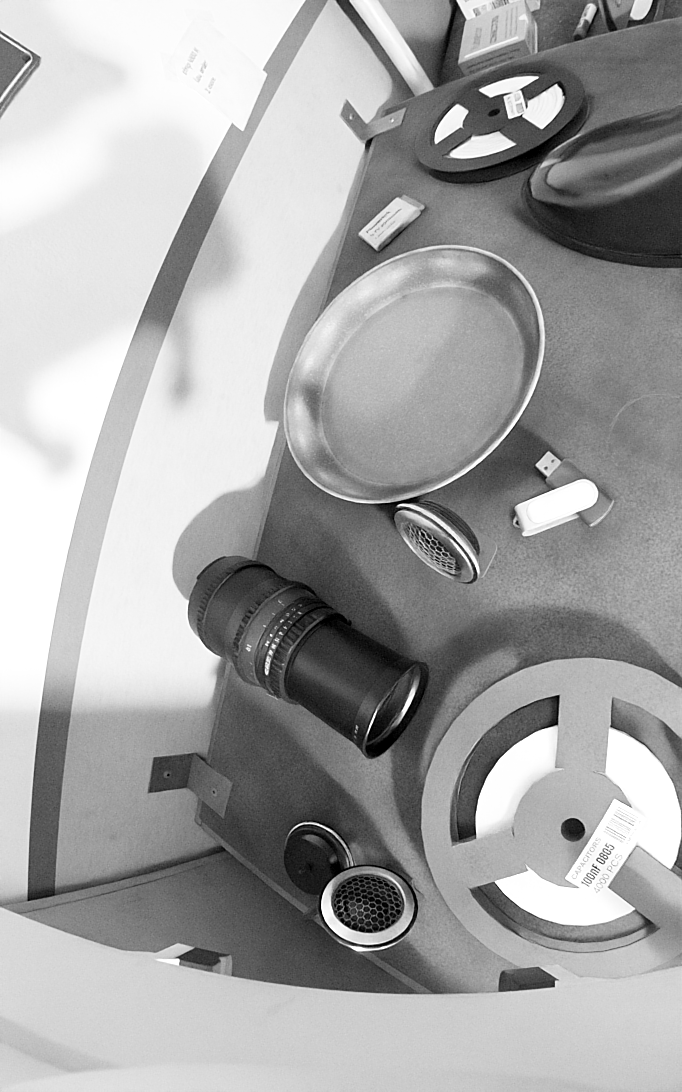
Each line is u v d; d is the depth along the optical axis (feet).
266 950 0.982
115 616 1.058
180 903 1.080
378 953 0.823
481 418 0.889
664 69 0.643
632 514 0.691
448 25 1.651
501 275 0.845
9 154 0.616
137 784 1.168
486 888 0.725
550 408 0.813
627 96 0.715
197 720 1.306
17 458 0.816
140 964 0.168
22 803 0.910
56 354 0.828
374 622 0.996
